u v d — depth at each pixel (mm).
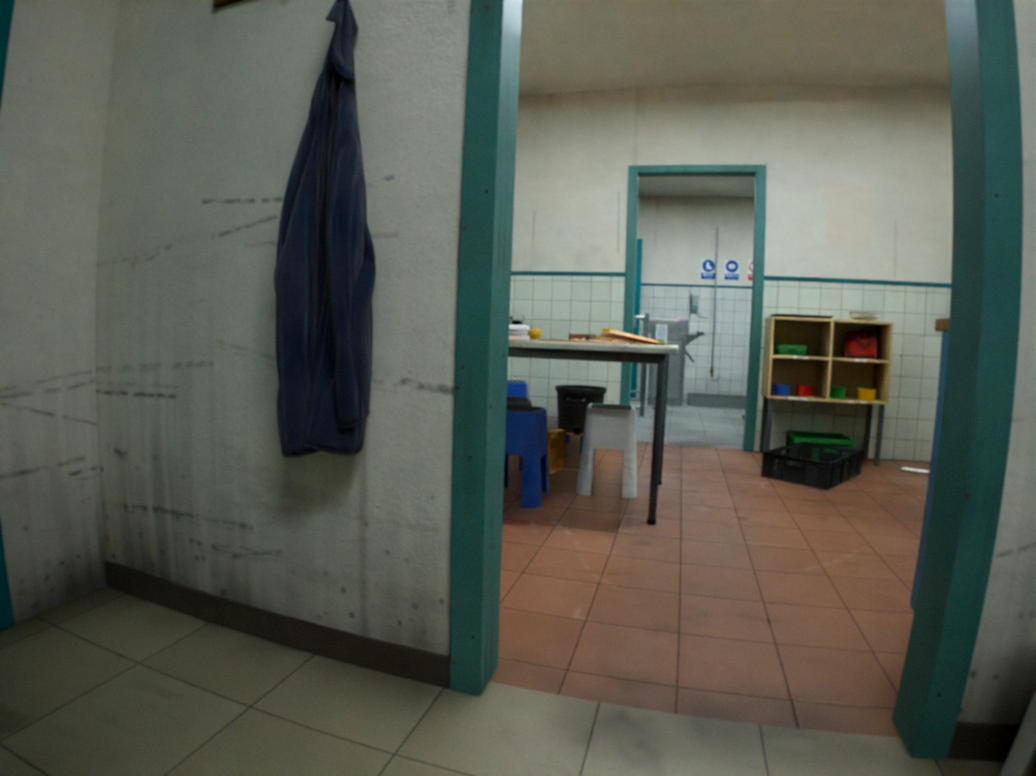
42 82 1170
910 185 3539
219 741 902
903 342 3611
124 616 1289
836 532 2180
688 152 3955
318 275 1097
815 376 3789
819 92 3669
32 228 1199
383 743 950
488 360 1068
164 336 1316
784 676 1184
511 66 1092
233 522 1284
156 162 1302
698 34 3181
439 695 1113
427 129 1091
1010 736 830
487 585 1127
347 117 1042
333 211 1023
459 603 1114
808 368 3800
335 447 1090
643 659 1275
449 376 1105
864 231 3650
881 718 1005
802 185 3749
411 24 1089
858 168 3633
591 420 2718
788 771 879
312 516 1216
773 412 3888
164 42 1285
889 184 3580
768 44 3208
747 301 6997
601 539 2108
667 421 5326
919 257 3554
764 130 3796
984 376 829
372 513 1171
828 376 3504
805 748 937
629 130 4063
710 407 6594
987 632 849
